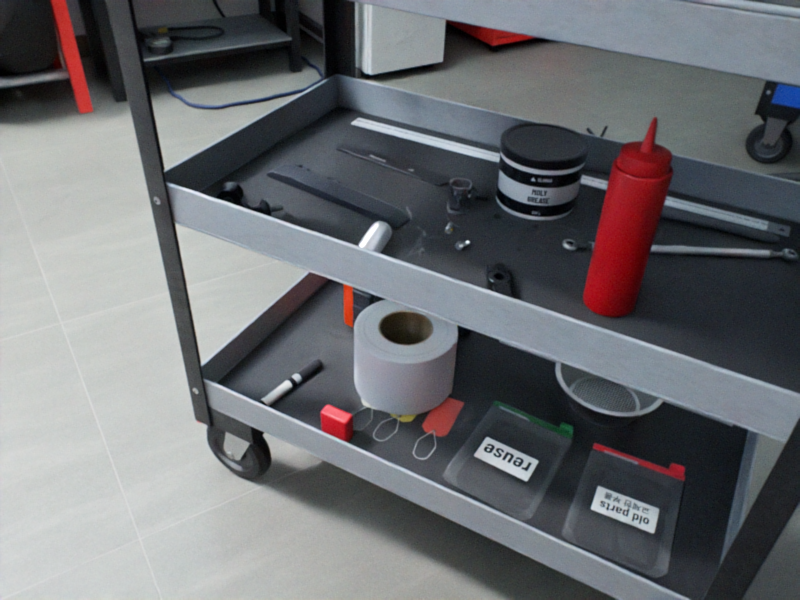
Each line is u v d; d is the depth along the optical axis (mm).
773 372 699
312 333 1214
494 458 977
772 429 632
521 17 545
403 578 1084
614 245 707
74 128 2257
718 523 942
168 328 1520
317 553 1113
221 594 1056
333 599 1055
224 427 1090
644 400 1096
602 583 856
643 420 1081
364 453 951
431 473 989
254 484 1211
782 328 753
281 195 937
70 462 1236
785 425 624
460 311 734
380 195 945
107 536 1126
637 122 2440
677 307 775
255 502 1183
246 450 1170
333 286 1320
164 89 2528
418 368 1015
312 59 2815
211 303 1591
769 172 2176
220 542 1123
